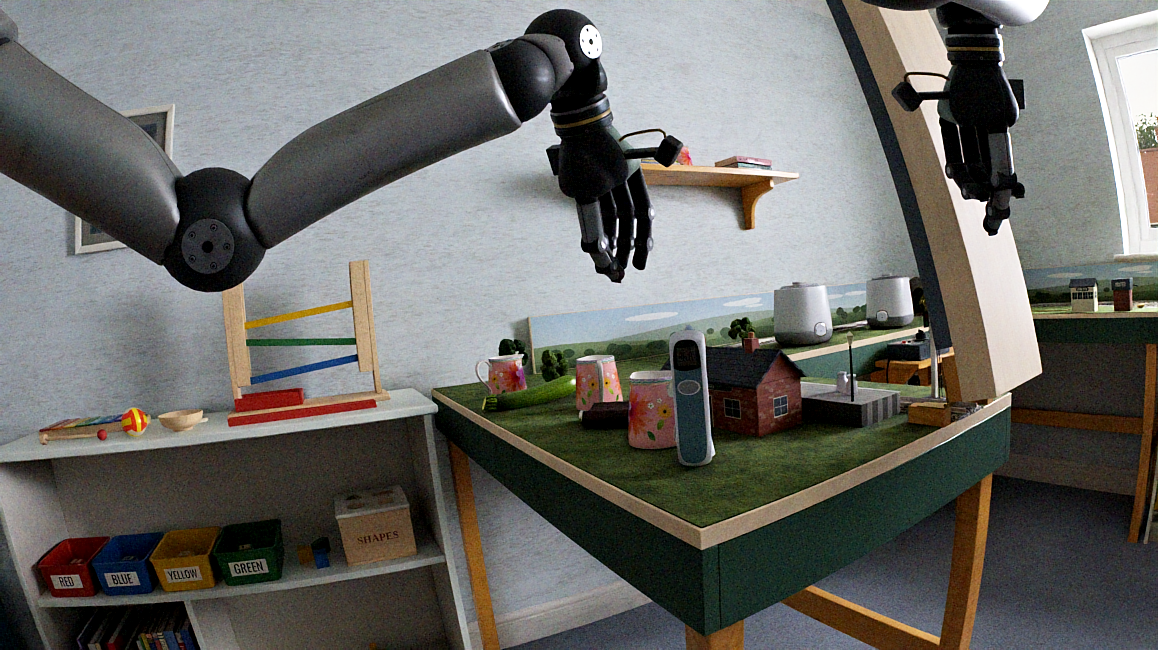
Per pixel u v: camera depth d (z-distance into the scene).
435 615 1.518
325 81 1.411
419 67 1.531
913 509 0.601
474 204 1.609
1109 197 1.737
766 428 0.733
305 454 1.378
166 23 1.183
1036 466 2.154
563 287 1.729
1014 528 1.793
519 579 1.655
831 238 2.258
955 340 0.602
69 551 0.970
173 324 1.238
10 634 0.828
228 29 1.273
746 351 0.788
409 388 1.499
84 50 1.066
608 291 1.795
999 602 1.362
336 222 1.438
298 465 1.368
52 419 1.058
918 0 0.194
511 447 0.907
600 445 0.777
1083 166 1.829
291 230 0.407
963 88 0.435
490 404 1.093
